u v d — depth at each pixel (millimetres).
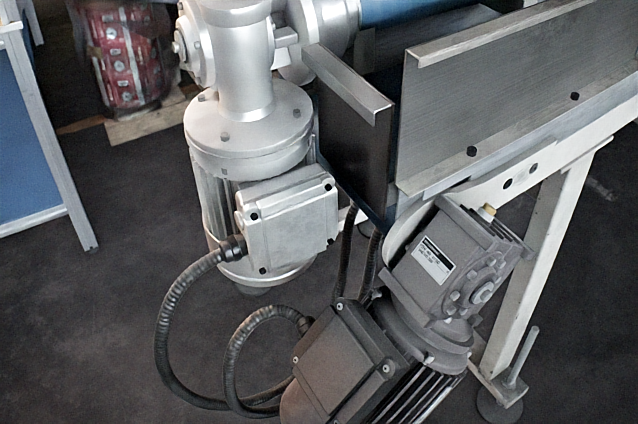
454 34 417
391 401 470
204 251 1445
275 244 487
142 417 1023
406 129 439
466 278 460
